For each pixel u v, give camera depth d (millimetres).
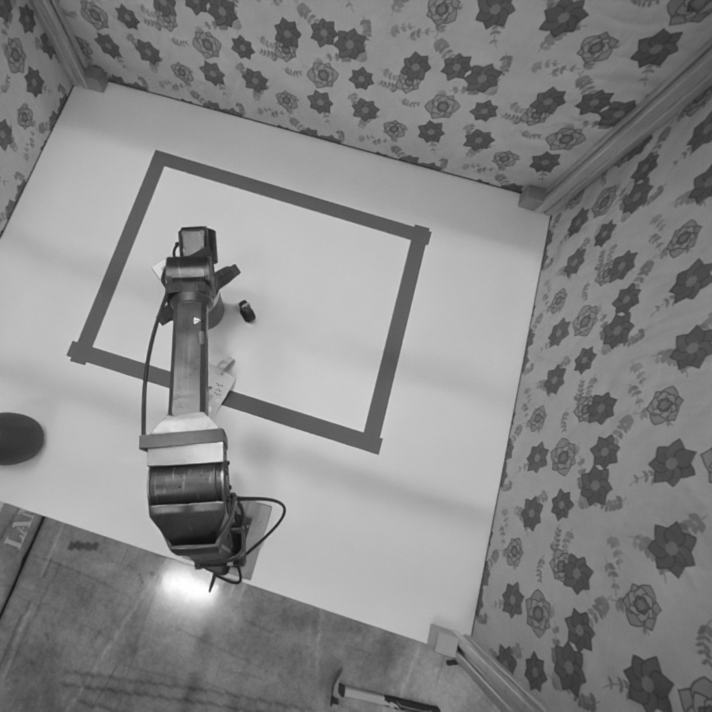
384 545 805
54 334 887
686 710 405
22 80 863
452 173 966
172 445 427
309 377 871
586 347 700
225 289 910
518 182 933
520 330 895
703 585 423
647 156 693
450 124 843
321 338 889
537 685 590
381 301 906
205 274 522
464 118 821
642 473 528
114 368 872
